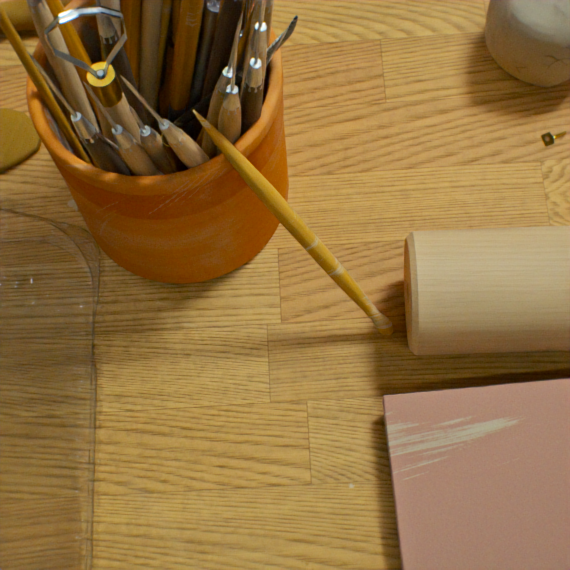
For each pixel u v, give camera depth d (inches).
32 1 20.86
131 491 23.58
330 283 25.10
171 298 25.19
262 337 24.71
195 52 23.30
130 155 20.07
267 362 24.49
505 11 24.85
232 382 24.36
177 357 24.65
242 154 21.15
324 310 24.87
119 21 22.83
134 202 21.59
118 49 20.05
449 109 26.61
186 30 22.67
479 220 25.47
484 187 25.78
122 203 21.76
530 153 26.04
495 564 21.80
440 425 22.91
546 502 22.19
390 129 26.49
